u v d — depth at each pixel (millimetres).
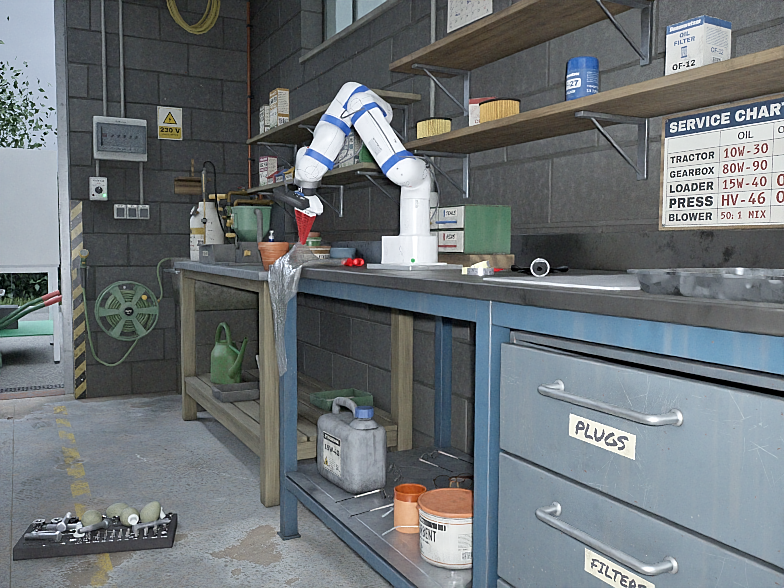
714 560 857
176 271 3978
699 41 1338
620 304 936
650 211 1744
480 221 1930
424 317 2734
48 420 3768
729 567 839
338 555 2148
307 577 2005
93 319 4299
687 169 1629
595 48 1893
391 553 1660
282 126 3375
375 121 1767
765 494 795
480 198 2381
